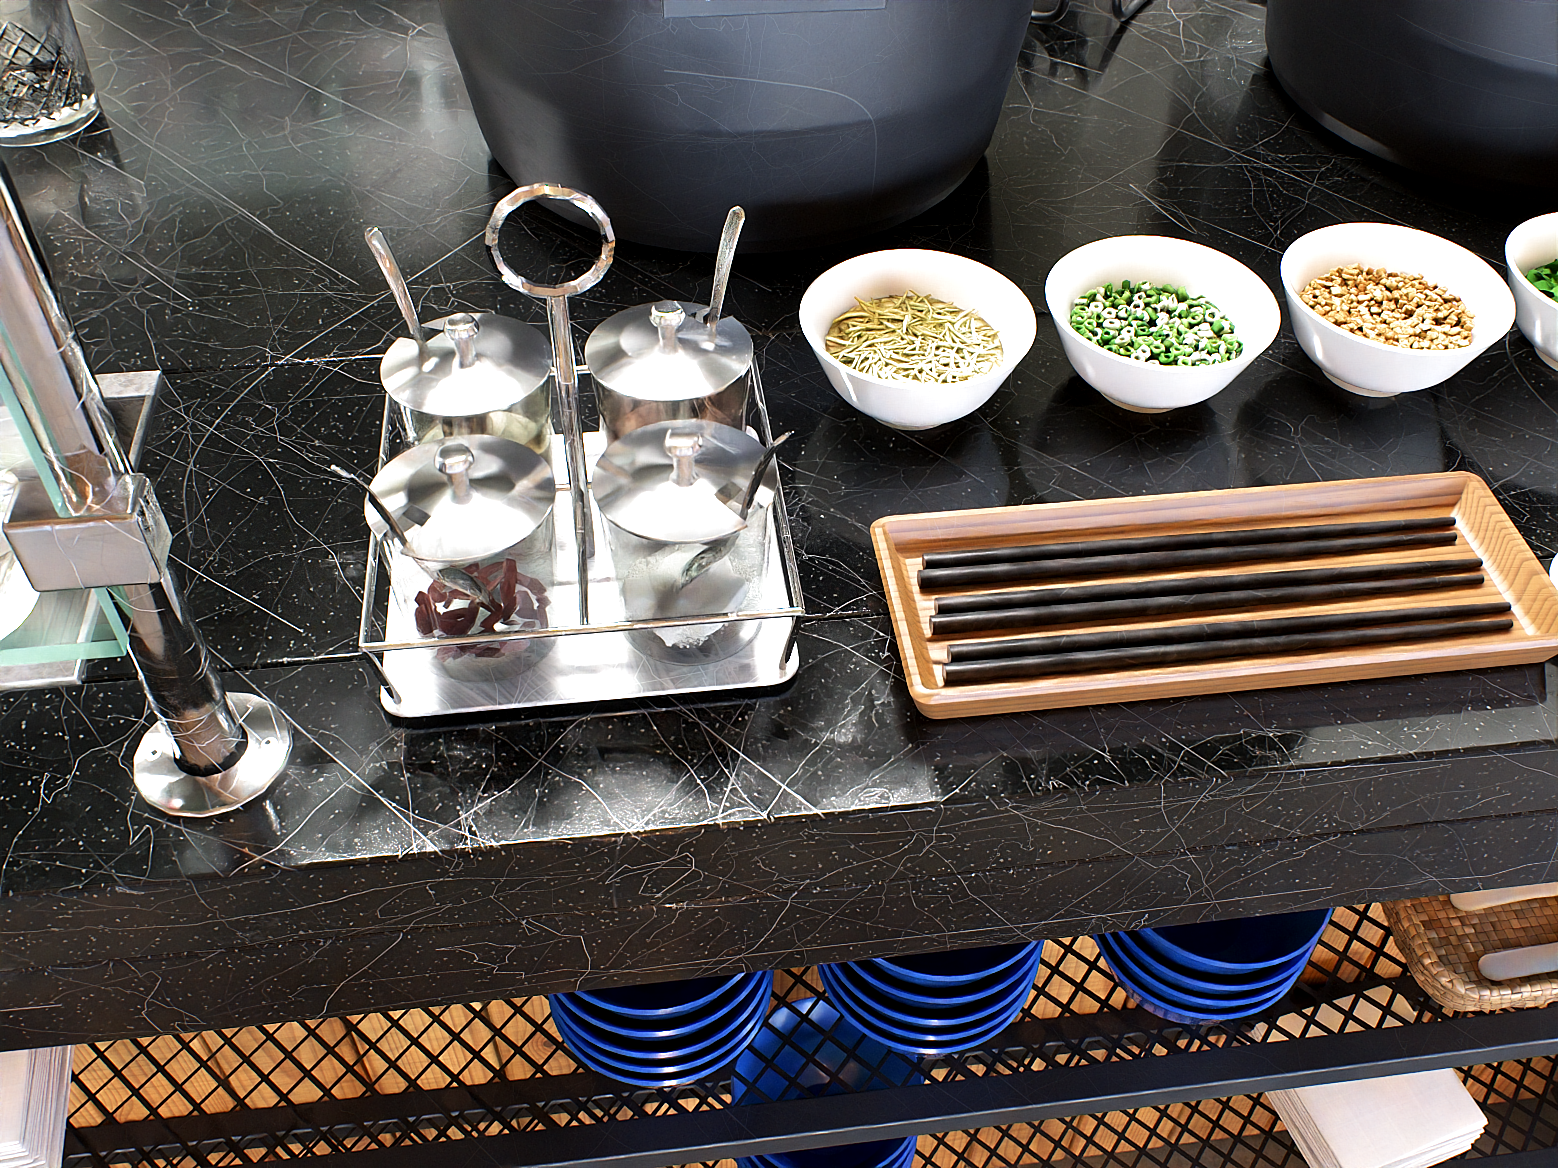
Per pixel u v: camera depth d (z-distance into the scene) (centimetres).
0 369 39.5
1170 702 57.7
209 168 84.7
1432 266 72.6
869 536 64.0
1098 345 69.0
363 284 76.7
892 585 58.9
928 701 54.9
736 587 58.6
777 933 59.2
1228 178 85.7
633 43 68.1
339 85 91.8
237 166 84.8
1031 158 86.9
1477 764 56.9
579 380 71.3
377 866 52.2
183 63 93.6
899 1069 95.3
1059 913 61.0
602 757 55.4
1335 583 61.4
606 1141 79.8
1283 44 89.4
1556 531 65.0
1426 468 67.8
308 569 62.1
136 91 91.0
